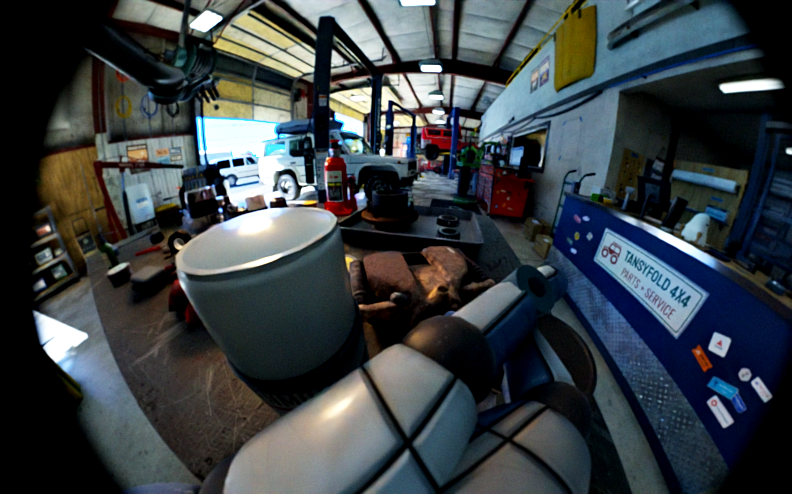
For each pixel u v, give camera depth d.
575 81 1.918
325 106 2.850
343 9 2.613
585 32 1.305
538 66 2.920
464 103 10.779
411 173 4.614
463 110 11.852
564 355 0.127
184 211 0.569
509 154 5.187
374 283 0.227
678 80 0.571
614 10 0.799
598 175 1.786
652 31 0.547
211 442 0.073
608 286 1.013
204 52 1.501
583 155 2.044
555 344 0.139
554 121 2.698
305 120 3.962
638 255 0.784
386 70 5.779
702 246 0.447
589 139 1.880
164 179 2.139
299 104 6.171
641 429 0.435
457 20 3.330
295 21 2.616
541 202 3.317
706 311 0.328
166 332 0.148
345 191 0.728
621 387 0.691
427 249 0.290
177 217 0.538
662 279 0.599
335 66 4.861
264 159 4.160
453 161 10.348
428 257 0.282
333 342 0.060
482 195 4.359
